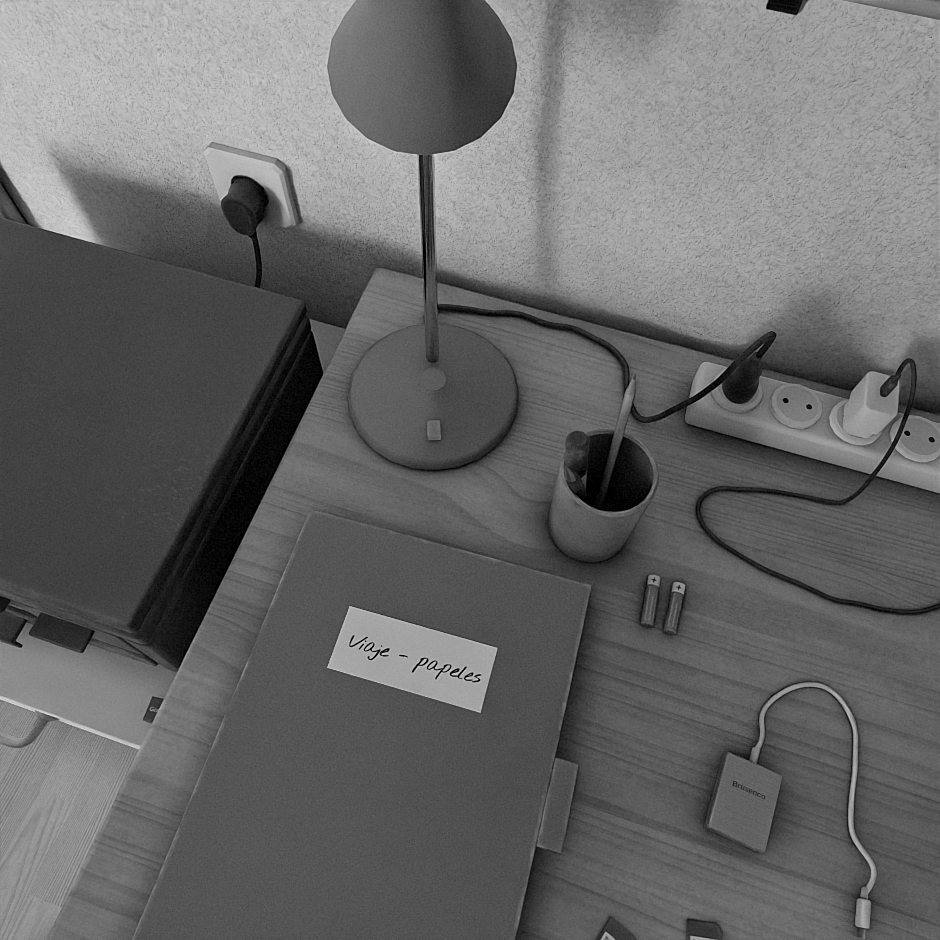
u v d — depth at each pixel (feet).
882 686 2.003
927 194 1.851
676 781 1.886
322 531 2.071
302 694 1.874
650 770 1.896
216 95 2.275
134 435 2.169
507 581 2.017
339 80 1.489
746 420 2.244
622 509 2.174
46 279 2.419
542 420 2.351
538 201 2.243
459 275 2.631
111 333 2.329
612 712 1.958
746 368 2.145
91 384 2.244
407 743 1.827
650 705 1.968
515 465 2.278
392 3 1.273
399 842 1.730
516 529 2.184
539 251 2.416
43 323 2.341
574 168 2.104
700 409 2.262
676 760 1.908
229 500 2.276
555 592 2.006
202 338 2.328
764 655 2.034
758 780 1.851
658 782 1.884
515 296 2.635
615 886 1.779
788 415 2.223
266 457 2.459
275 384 2.364
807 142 1.832
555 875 1.787
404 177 2.324
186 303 2.387
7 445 2.146
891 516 2.228
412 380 2.323
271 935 1.643
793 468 2.293
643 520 2.205
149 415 2.200
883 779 1.898
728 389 2.217
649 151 1.986
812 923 1.753
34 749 4.190
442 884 1.694
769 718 1.960
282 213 2.583
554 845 1.734
